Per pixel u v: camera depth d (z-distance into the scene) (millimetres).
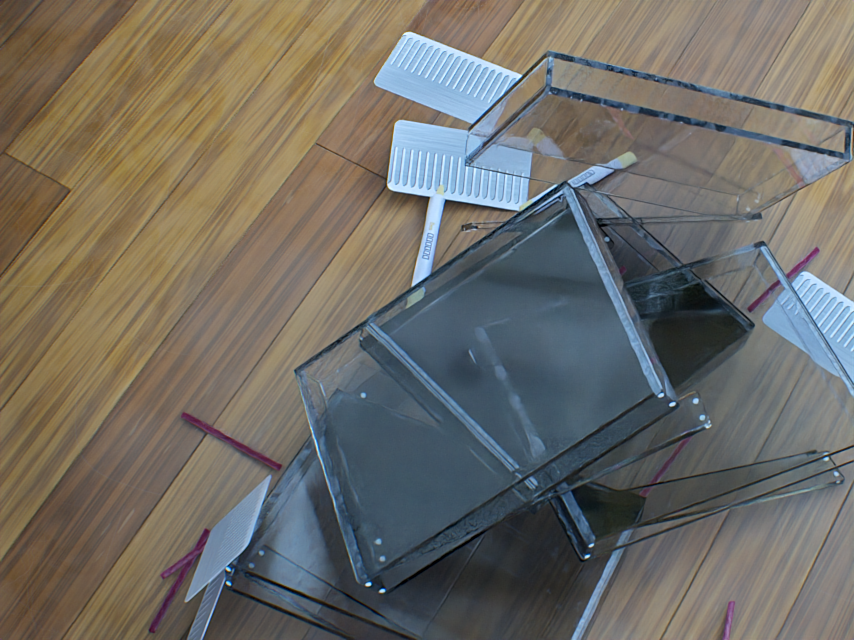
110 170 1080
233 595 935
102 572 933
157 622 918
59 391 991
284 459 985
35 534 940
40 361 1000
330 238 1071
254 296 1042
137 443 979
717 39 1193
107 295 1030
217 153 1096
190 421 989
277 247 1063
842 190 1134
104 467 968
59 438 974
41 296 1024
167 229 1061
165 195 1074
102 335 1015
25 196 1062
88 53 1129
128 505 957
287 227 1072
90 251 1046
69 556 935
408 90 1140
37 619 912
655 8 1203
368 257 1066
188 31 1148
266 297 1042
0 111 1096
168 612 925
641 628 952
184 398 998
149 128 1101
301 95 1129
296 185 1089
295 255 1061
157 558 942
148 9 1155
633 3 1203
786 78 1181
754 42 1196
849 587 979
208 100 1118
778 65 1187
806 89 1178
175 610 926
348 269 1060
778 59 1190
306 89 1132
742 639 955
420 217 1087
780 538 992
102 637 912
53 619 914
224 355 1017
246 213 1074
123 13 1151
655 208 1110
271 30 1156
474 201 1092
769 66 1185
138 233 1057
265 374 1014
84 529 945
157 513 957
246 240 1063
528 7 1191
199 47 1142
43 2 1149
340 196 1089
